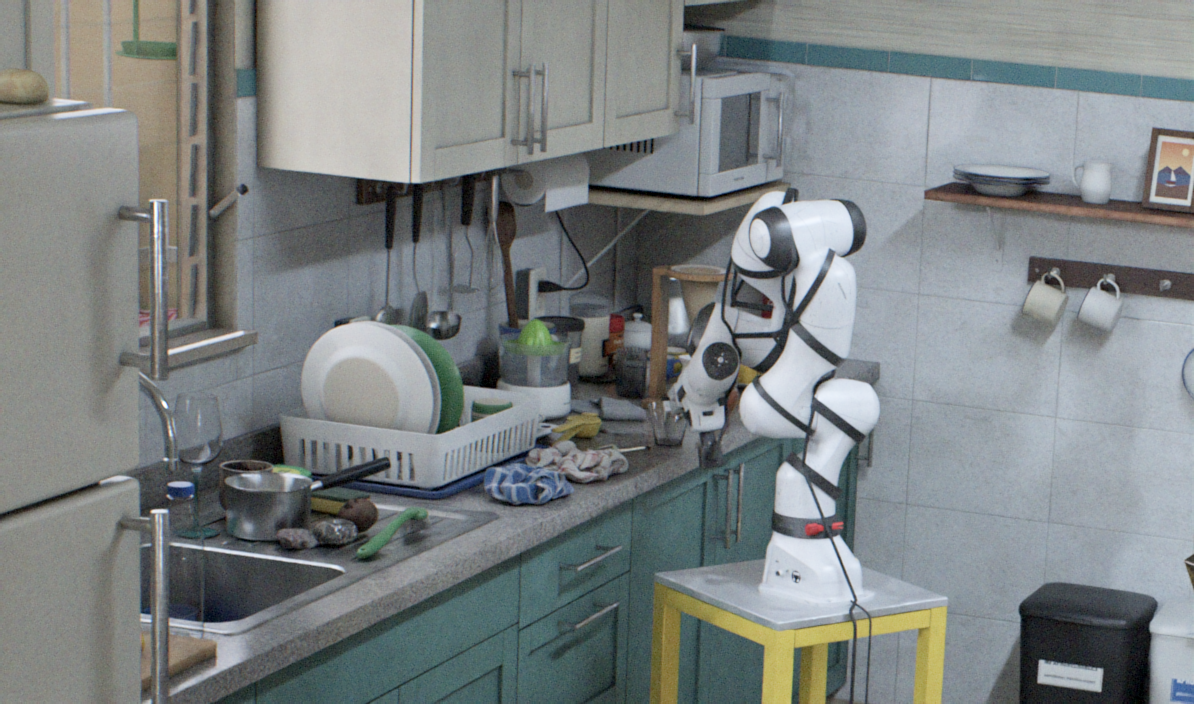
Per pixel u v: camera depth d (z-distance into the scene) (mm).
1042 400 6841
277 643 4283
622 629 5667
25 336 3420
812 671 5689
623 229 6900
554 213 6511
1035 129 6706
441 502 5213
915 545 6995
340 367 5234
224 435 5258
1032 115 6700
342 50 5154
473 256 6144
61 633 3571
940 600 5403
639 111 6106
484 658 5070
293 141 5214
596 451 5501
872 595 5357
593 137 5876
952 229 6804
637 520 5670
